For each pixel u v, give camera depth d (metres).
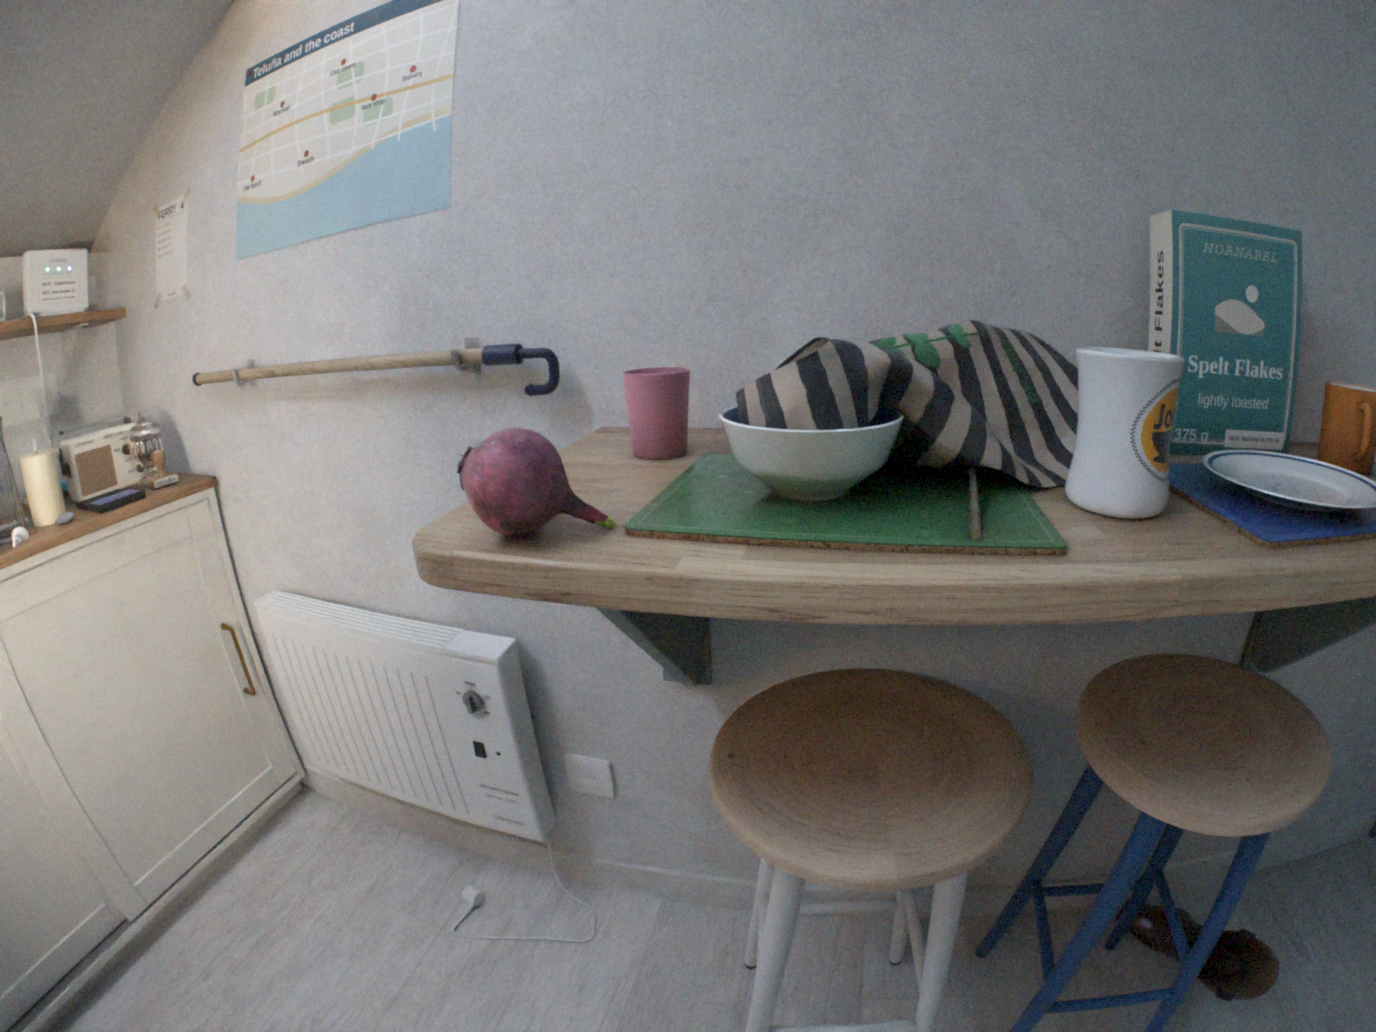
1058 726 0.770
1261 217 0.566
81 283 0.796
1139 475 0.380
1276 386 0.517
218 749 0.892
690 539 0.393
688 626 0.721
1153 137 0.578
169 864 0.678
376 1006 0.635
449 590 0.896
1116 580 0.304
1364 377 0.569
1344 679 0.660
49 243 0.802
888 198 0.663
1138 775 0.446
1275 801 0.354
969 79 0.610
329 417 0.871
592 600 0.362
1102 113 0.586
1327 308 0.566
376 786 0.953
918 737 0.561
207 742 0.867
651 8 0.651
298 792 1.120
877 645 0.788
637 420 0.598
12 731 0.438
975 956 0.780
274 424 0.901
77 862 0.486
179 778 0.774
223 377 0.863
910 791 0.485
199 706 0.867
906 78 0.624
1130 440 0.379
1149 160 0.587
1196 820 0.376
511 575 0.369
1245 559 0.302
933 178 0.648
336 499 0.904
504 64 0.698
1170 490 0.446
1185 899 0.764
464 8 0.686
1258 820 0.345
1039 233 0.638
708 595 0.347
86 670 0.621
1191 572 0.297
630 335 0.753
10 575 0.490
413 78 0.721
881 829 0.441
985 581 0.319
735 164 0.684
